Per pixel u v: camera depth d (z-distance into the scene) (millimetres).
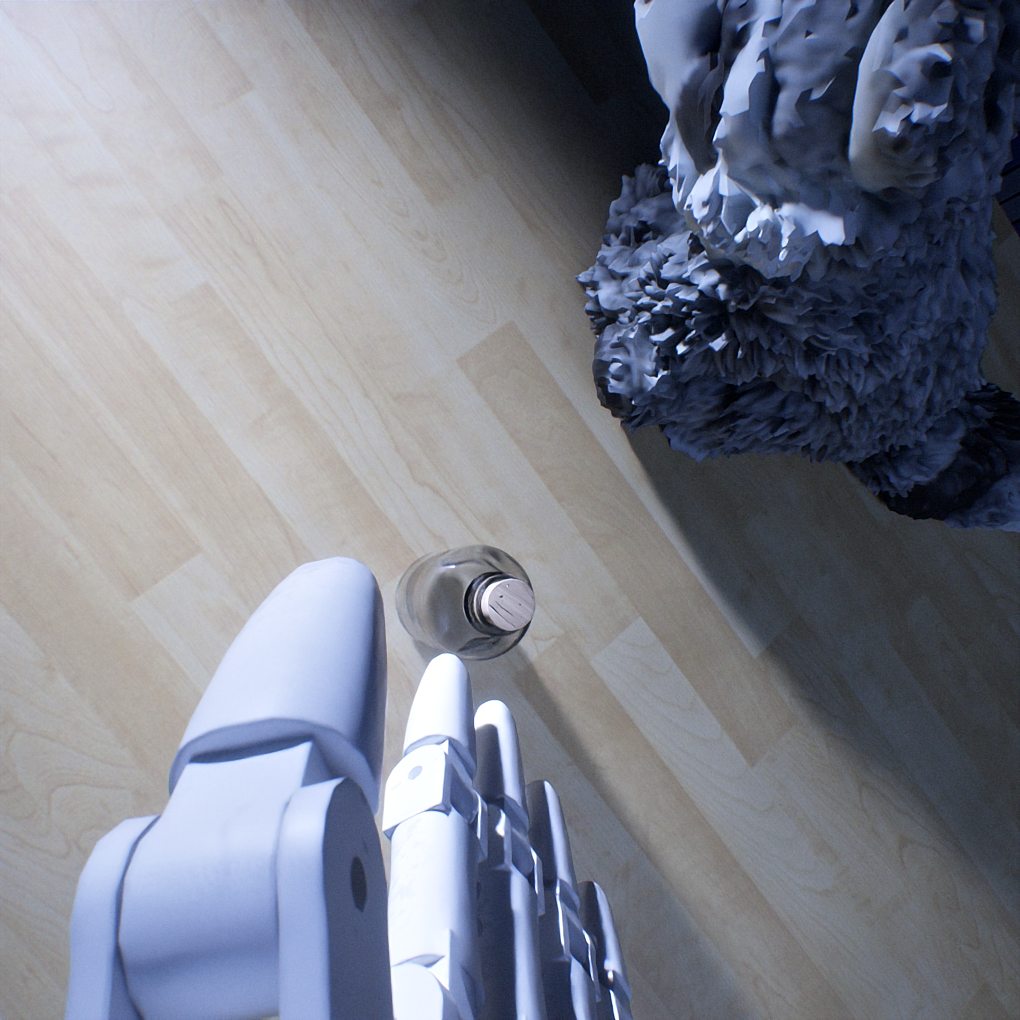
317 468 319
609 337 320
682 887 350
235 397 312
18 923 279
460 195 345
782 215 213
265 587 310
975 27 160
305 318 322
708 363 309
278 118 325
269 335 318
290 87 327
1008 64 184
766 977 358
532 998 114
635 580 354
